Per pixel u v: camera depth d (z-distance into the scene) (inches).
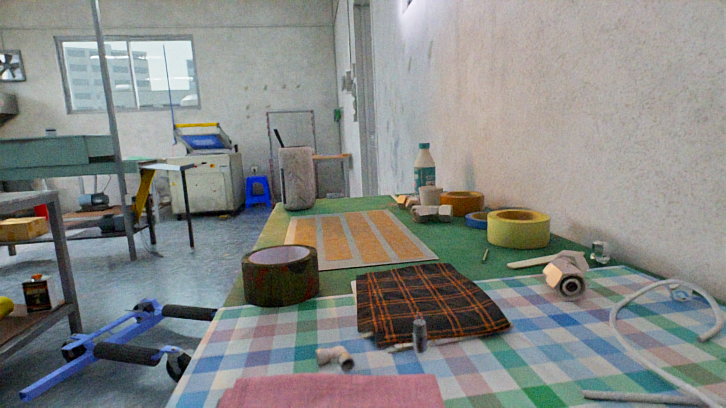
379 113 98.03
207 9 215.09
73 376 65.34
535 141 30.39
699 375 11.77
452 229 30.71
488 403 11.02
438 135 53.56
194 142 200.90
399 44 72.12
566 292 16.97
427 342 14.03
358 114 140.16
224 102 224.00
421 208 33.23
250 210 211.30
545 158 29.24
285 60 225.30
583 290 16.93
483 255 24.04
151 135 221.02
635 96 20.78
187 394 12.06
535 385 11.68
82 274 117.95
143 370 66.08
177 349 61.88
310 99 230.80
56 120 212.72
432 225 32.33
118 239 160.13
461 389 11.67
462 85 44.00
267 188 219.74
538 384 11.72
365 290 18.32
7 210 63.35
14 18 202.40
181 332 78.71
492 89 36.89
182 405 11.57
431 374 11.60
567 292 16.97
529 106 30.88
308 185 41.31
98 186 221.13
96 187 205.20
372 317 15.56
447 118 49.57
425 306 16.16
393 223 33.29
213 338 15.42
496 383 11.86
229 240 149.71
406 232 30.19
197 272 114.61
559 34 26.63
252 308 17.99
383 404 10.71
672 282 16.43
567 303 16.93
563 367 12.48
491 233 26.27
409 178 71.69
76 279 113.71
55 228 75.61
